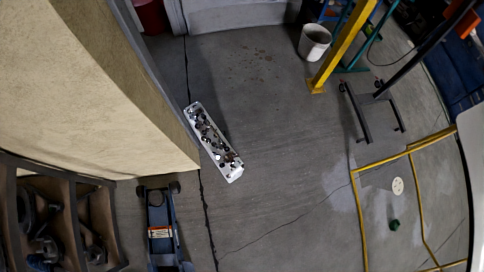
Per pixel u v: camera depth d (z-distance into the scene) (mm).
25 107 233
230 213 1097
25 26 111
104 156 618
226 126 1282
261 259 996
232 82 1396
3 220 273
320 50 1320
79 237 634
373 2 596
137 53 383
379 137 1252
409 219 1011
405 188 1103
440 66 1323
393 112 1328
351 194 1117
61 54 178
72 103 283
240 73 1424
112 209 1010
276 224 1071
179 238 1014
